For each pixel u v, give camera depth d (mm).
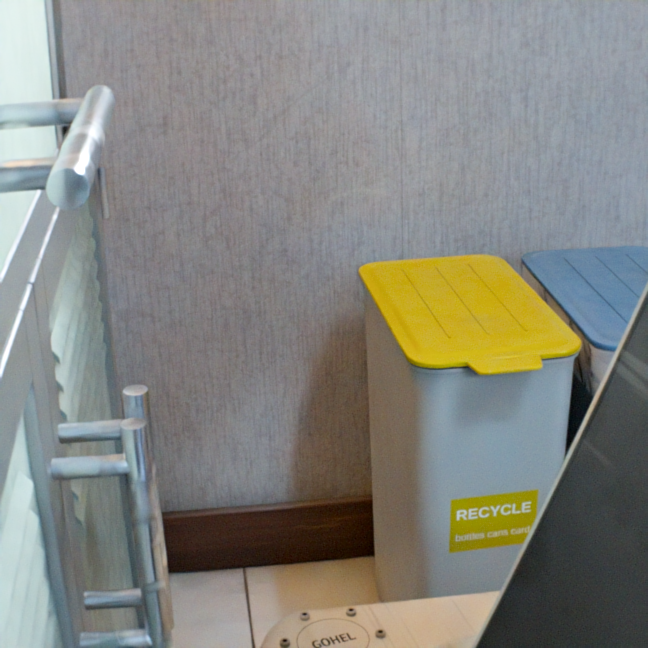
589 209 1287
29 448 462
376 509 1267
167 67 1166
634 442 399
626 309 1054
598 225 1295
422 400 984
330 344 1306
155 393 1301
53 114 393
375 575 1365
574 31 1207
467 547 1043
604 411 420
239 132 1202
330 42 1179
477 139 1239
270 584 1353
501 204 1271
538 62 1215
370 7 1171
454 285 1129
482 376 976
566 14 1199
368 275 1173
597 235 1300
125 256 1236
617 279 1133
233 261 1255
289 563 1395
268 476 1359
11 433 390
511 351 975
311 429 1344
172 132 1193
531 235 1289
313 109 1204
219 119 1194
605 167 1270
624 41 1218
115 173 1201
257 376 1309
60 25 784
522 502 1033
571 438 1098
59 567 485
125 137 1188
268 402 1323
